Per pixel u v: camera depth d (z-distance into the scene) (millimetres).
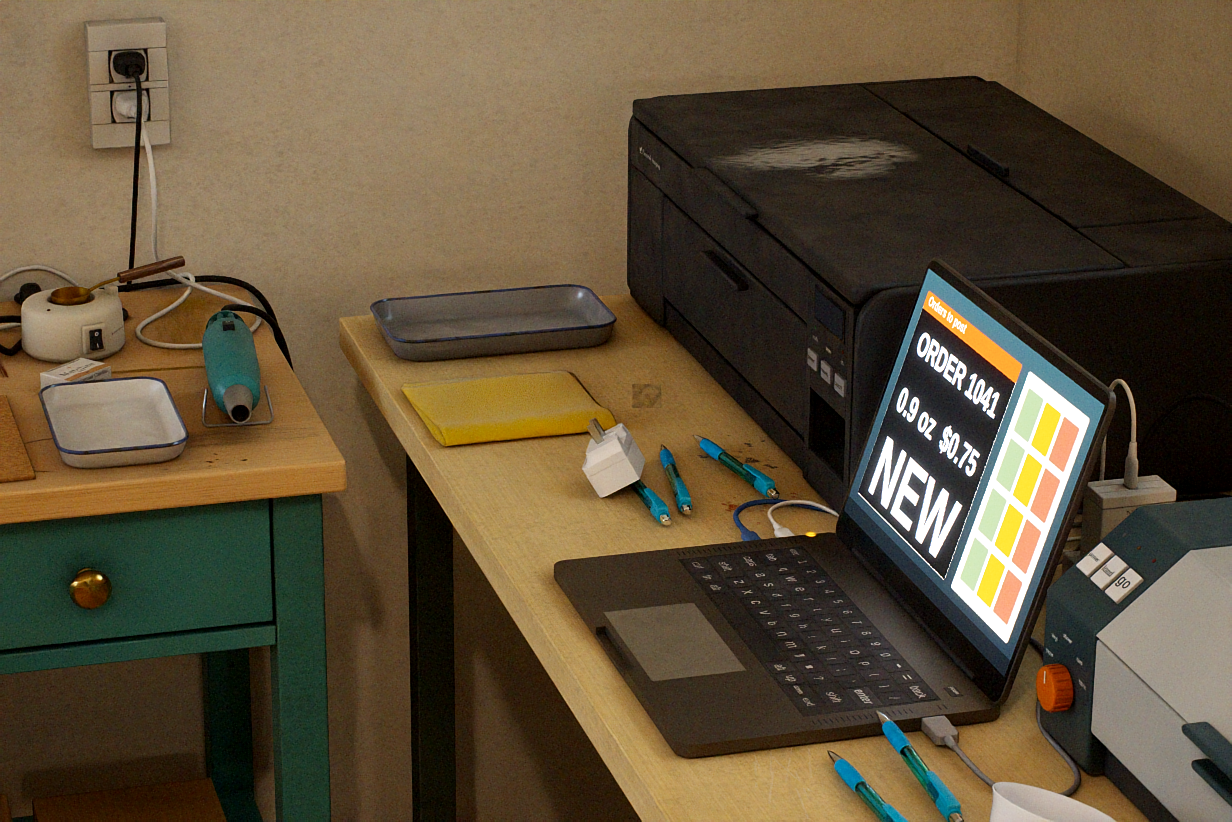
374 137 3008
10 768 3119
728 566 2236
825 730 1987
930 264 2243
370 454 3115
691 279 2658
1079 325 2316
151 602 2574
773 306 2451
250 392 2592
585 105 3057
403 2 2972
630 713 2030
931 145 2640
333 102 2985
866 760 1968
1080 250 2356
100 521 2538
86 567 2548
